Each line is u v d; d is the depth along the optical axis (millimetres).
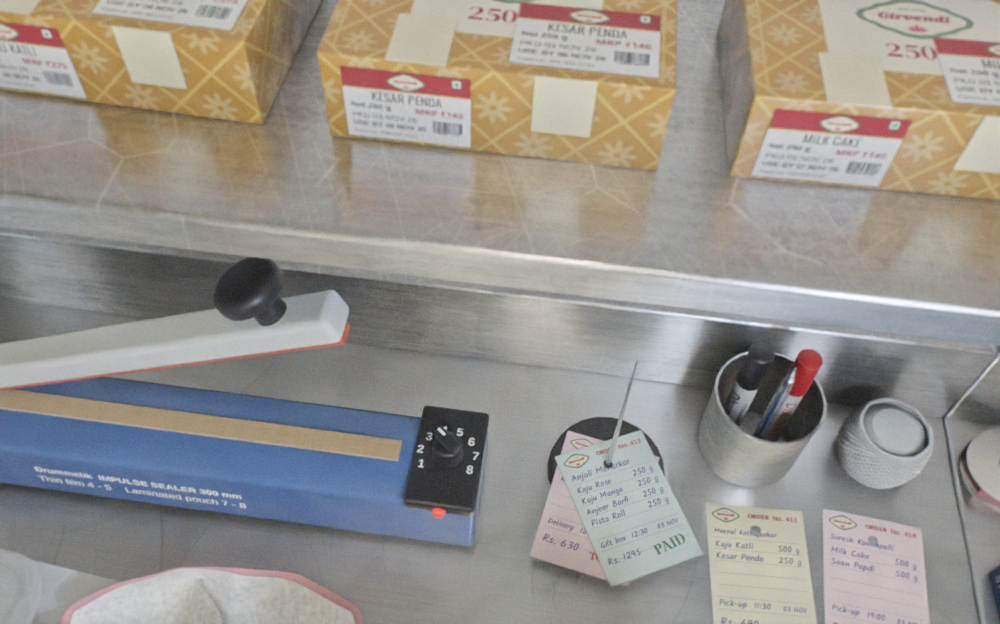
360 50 354
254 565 671
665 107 351
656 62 353
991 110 341
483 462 666
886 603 665
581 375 778
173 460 650
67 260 746
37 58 380
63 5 366
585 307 704
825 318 355
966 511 711
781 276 347
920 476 728
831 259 353
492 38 360
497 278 362
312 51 421
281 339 526
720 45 423
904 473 689
